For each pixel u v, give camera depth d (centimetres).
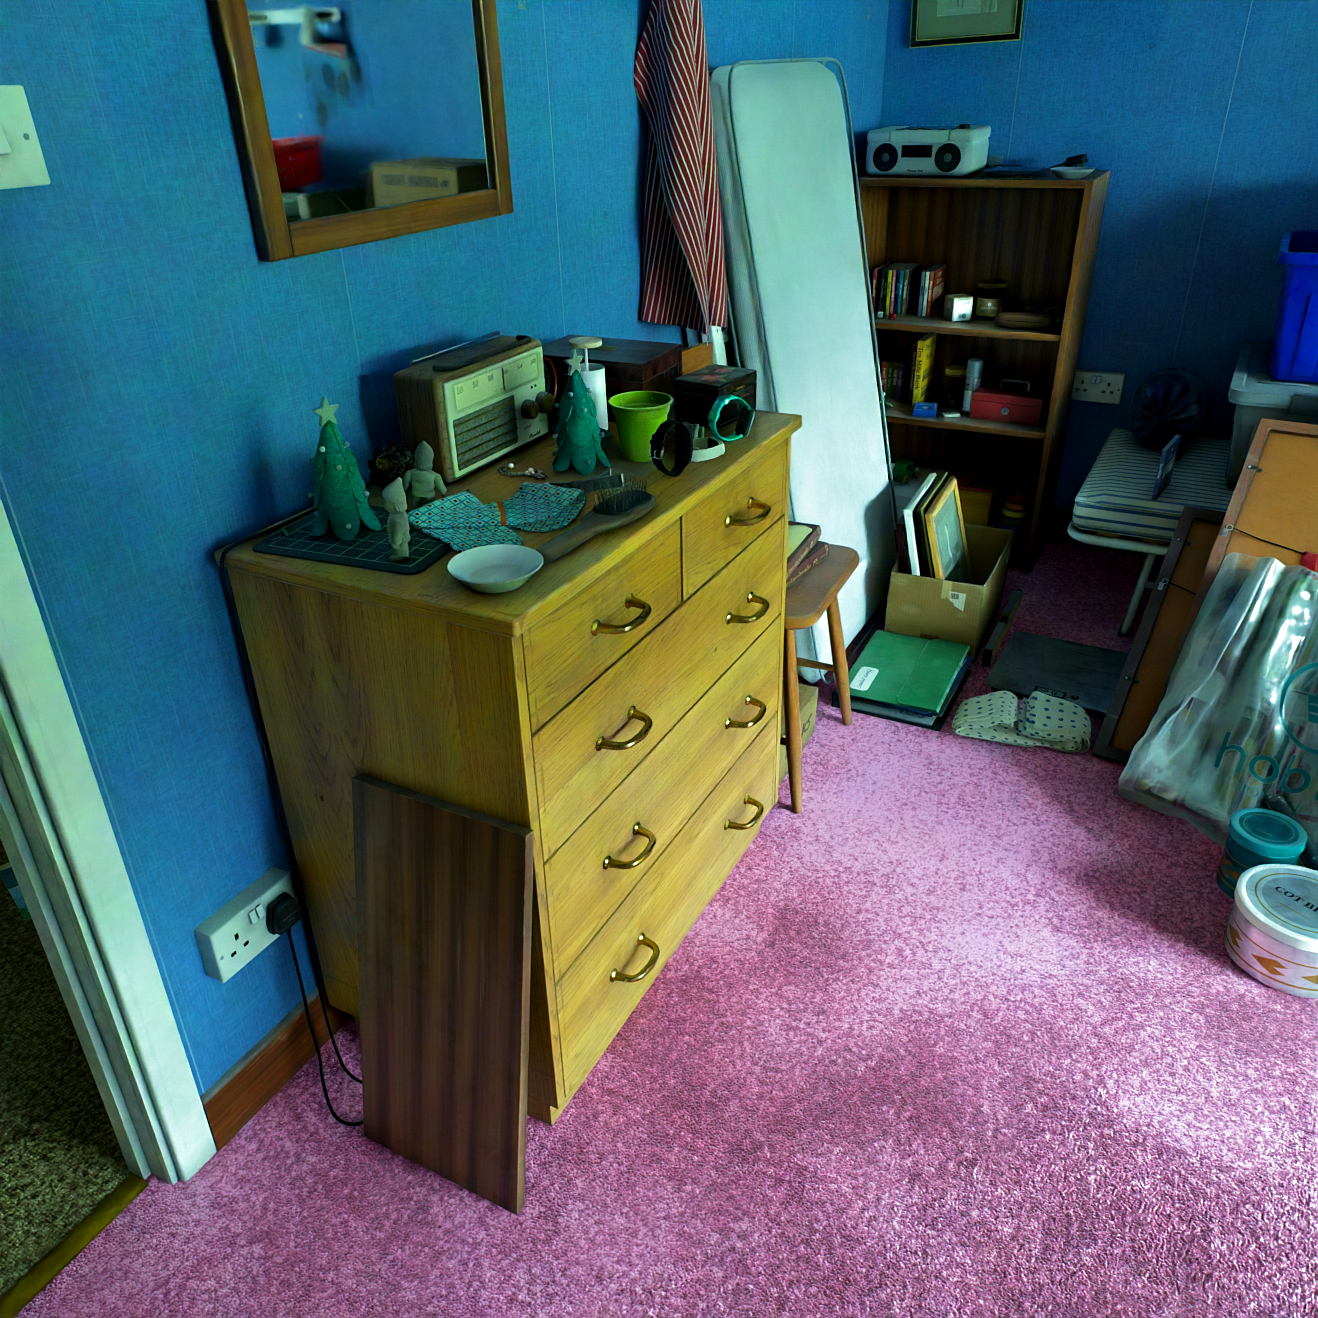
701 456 157.6
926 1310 135.5
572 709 132.3
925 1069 166.9
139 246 118.8
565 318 194.4
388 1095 153.4
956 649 272.0
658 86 198.1
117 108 113.7
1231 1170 151.4
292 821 153.4
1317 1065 166.6
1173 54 279.8
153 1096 145.3
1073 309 289.8
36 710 117.7
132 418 122.2
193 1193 152.2
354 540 134.3
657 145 202.0
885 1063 168.2
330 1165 155.4
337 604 128.2
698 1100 163.0
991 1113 159.9
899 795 229.0
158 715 133.7
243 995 157.4
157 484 126.8
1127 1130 157.2
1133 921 194.5
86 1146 159.3
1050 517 339.9
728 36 226.6
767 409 237.6
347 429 152.0
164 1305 139.0
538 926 137.0
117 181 115.2
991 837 216.1
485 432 154.7
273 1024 164.5
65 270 112.2
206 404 130.5
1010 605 295.7
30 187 107.6
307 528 138.2
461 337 169.8
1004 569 293.7
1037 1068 166.7
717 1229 145.3
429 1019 144.8
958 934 192.5
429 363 150.9
